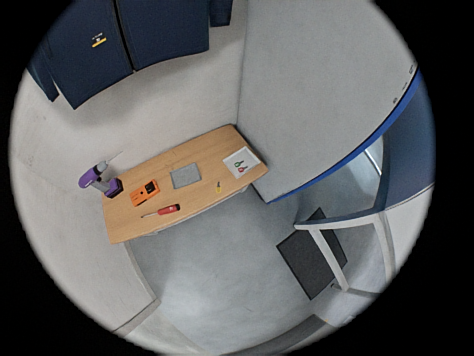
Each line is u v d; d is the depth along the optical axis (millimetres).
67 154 246
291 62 241
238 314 352
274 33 221
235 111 658
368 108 121
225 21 196
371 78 86
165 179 507
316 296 324
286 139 408
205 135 638
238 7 217
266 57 301
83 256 195
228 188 490
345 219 316
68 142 229
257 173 524
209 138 627
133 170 525
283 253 641
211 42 306
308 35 152
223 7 160
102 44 102
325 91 203
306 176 378
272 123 439
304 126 312
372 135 131
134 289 325
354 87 133
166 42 188
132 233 364
